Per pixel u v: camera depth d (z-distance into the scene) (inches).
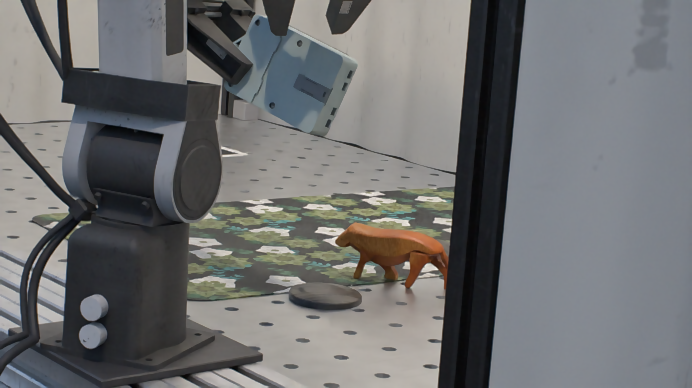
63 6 41.95
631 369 31.22
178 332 43.47
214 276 58.38
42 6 87.12
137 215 42.21
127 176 42.04
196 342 43.85
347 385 47.41
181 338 43.69
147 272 41.82
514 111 28.48
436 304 56.98
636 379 31.40
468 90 29.03
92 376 41.01
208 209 43.04
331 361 49.58
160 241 42.35
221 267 59.73
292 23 91.79
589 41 28.80
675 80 30.36
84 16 88.66
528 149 28.48
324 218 69.23
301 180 77.40
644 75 29.68
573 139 29.10
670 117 30.48
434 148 82.94
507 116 28.40
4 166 75.60
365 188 76.59
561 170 29.10
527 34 27.88
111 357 42.04
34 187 71.48
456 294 29.68
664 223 31.03
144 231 42.15
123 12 41.35
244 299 55.83
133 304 41.63
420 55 83.29
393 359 50.24
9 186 71.32
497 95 28.46
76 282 42.12
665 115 30.35
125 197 42.08
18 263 52.85
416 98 83.77
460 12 80.94
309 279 58.93
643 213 30.48
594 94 29.13
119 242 41.54
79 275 42.06
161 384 41.40
